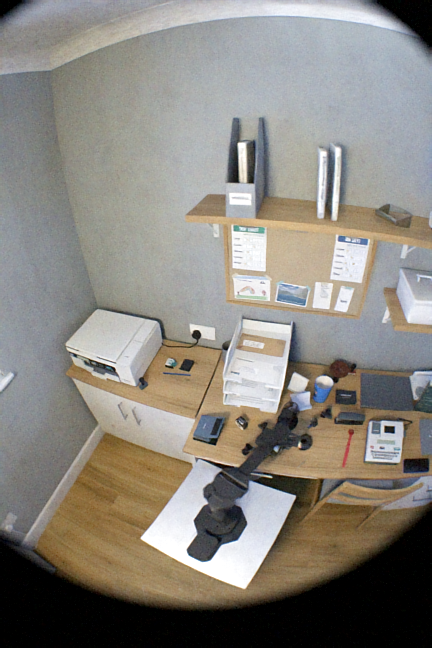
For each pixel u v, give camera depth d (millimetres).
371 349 1277
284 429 859
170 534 825
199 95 970
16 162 1052
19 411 1173
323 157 774
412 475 752
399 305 978
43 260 1326
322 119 868
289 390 1305
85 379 1454
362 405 1123
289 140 955
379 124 788
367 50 649
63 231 1440
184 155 1125
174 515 904
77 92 1097
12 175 1048
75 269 1572
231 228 1214
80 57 991
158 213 1309
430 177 793
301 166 991
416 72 606
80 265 1610
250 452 1052
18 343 1193
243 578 626
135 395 1359
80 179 1353
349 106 801
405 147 786
